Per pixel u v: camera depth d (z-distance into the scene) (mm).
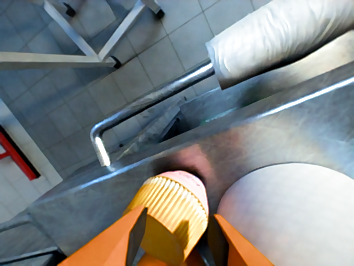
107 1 949
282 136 136
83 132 1291
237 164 152
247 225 111
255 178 141
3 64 481
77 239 241
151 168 173
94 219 218
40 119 1332
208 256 199
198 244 196
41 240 338
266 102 149
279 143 138
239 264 59
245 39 168
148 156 175
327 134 129
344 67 133
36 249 314
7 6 1076
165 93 212
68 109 1248
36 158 1393
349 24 162
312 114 126
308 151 136
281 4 163
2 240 453
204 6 865
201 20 888
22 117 1362
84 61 759
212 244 89
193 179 150
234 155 150
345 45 625
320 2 147
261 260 57
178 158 163
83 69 1117
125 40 1001
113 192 195
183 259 121
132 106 228
